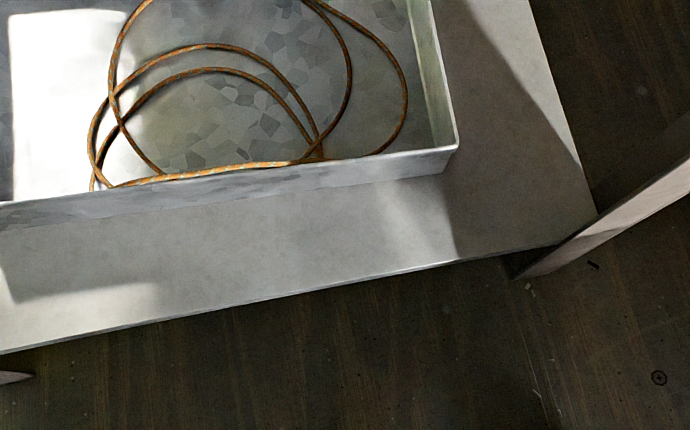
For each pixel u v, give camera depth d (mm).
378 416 508
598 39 607
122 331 525
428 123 449
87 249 422
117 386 513
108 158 439
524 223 430
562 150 445
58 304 411
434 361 521
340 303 533
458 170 440
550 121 452
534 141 447
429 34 425
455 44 469
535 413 510
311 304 533
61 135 444
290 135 446
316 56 464
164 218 428
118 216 428
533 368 520
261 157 441
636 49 605
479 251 424
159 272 418
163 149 442
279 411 508
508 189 437
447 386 515
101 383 514
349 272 419
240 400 510
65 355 520
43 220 415
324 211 431
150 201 409
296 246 424
